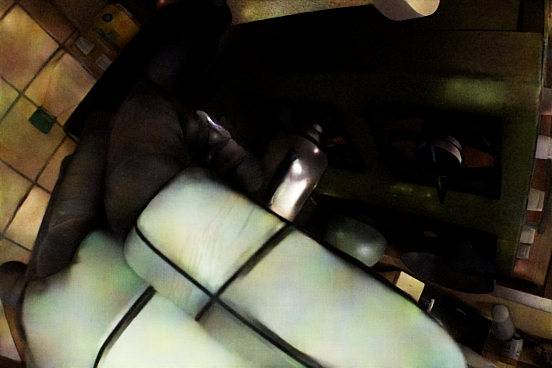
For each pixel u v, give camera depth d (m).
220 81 0.715
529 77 0.361
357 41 0.561
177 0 0.482
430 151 0.522
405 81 0.479
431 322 0.053
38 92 0.514
